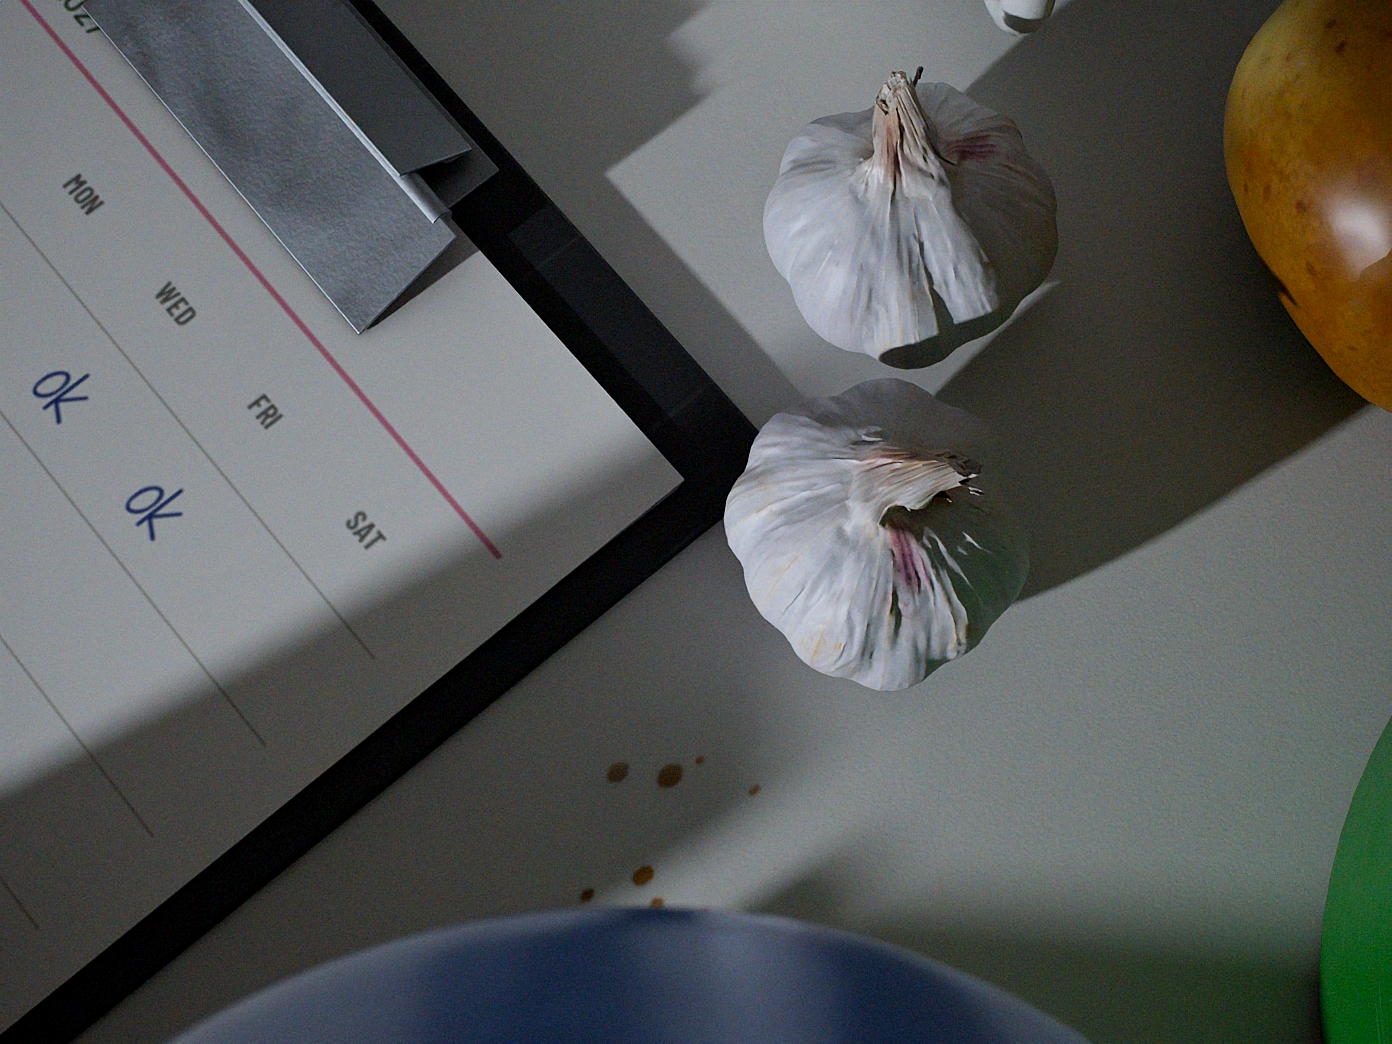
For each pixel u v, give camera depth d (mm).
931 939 372
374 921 376
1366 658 384
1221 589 388
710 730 384
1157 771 379
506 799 382
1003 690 384
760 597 363
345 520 393
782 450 362
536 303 406
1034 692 384
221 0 416
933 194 365
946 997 105
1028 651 386
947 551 352
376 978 105
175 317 406
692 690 386
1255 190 363
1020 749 381
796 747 383
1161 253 408
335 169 406
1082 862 375
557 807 381
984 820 378
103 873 376
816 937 111
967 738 382
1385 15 349
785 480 359
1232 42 420
